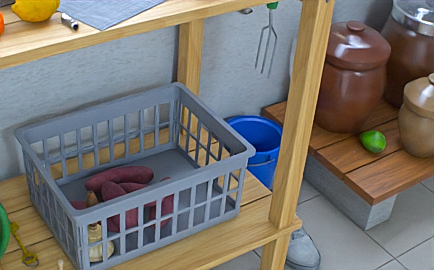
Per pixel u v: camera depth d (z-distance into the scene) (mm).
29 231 1457
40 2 947
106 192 1449
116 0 1047
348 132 1905
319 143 1869
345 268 1711
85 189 1569
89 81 1609
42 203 1443
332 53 1753
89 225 1372
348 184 1766
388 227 1846
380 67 1773
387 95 2040
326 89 1802
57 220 1377
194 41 1634
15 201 1531
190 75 1686
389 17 1960
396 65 1925
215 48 1786
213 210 1546
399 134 1859
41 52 925
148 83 1719
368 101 1809
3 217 1272
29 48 914
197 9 1045
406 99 1774
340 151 1847
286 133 1399
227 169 1431
